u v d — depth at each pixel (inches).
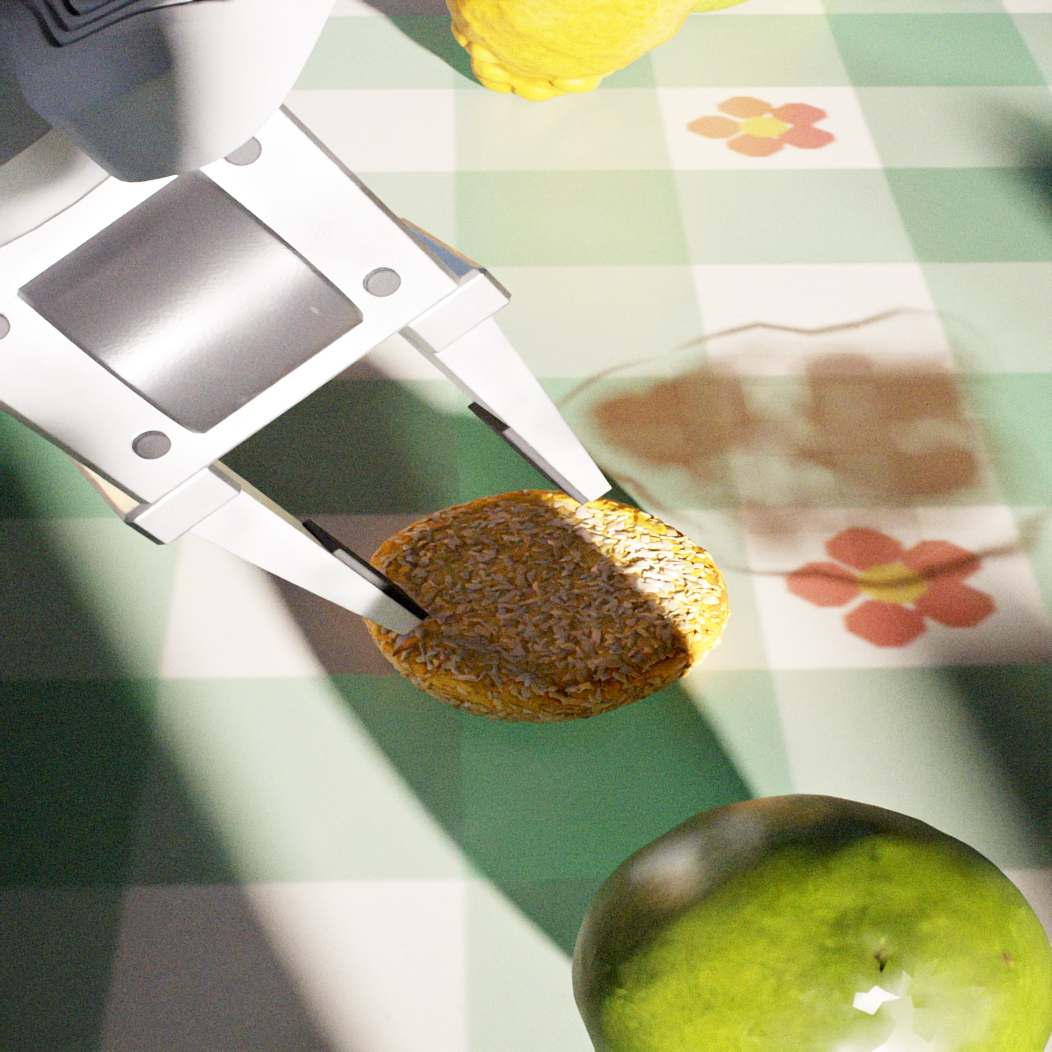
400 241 11.95
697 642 15.44
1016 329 19.82
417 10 25.80
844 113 23.57
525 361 19.28
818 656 15.93
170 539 13.01
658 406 18.66
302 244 11.63
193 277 10.77
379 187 22.02
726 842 11.16
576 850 14.25
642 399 18.75
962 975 10.53
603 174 22.31
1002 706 15.49
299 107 23.56
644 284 20.44
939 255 20.96
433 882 14.00
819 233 21.30
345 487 17.65
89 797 14.62
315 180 11.40
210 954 13.47
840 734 15.22
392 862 14.15
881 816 11.31
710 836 11.29
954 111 23.64
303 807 14.56
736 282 20.49
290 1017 13.06
